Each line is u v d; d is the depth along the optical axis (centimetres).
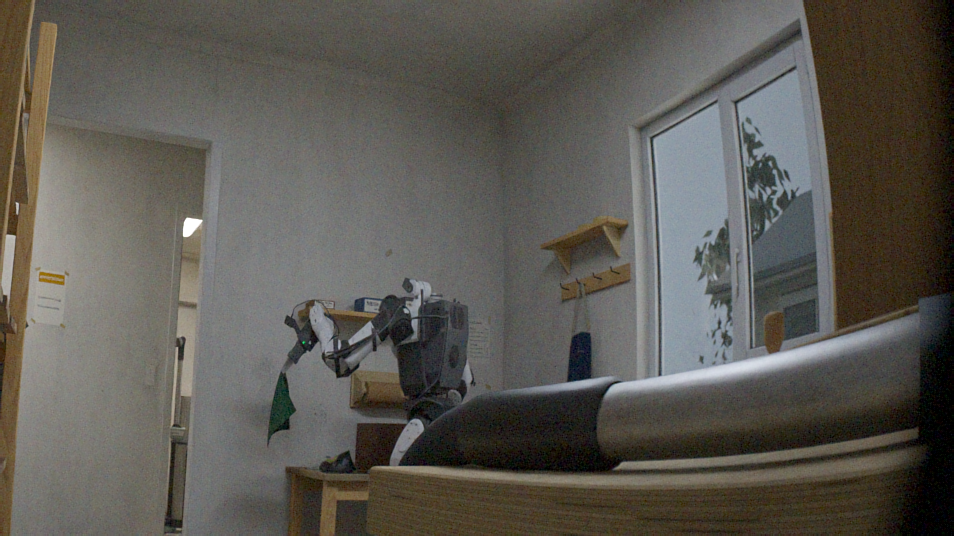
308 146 403.5
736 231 235.2
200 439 358.7
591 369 310.9
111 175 523.1
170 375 501.1
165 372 502.2
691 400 23.7
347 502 367.1
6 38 91.4
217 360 370.0
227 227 385.3
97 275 506.9
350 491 317.1
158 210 524.6
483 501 31.2
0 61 90.7
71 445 479.5
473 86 413.7
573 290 340.2
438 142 421.0
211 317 372.6
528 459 35.3
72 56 387.8
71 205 513.2
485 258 412.2
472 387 394.1
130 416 491.4
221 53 403.9
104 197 518.9
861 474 11.1
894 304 26.0
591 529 23.1
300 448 368.6
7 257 497.1
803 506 13.1
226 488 357.3
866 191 29.5
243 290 380.1
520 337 386.8
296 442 368.9
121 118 384.6
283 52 406.1
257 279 382.7
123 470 482.7
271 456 365.0
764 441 19.4
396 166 412.0
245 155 395.3
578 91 353.8
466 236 412.4
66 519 468.2
